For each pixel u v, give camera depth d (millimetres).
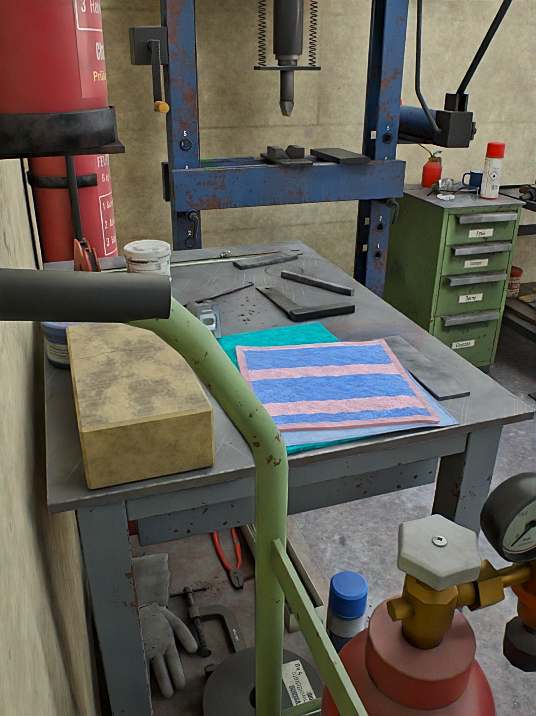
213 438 547
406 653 434
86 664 1000
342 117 2335
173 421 524
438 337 2373
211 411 533
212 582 1271
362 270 2301
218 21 2056
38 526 610
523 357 2698
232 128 2224
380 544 1658
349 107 2327
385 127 1992
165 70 1774
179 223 1914
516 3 2354
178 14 1663
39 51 366
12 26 356
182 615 1193
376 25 1932
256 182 1887
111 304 352
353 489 783
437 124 1865
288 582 447
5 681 325
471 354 2464
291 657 1047
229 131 2225
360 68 2275
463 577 392
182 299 942
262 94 2206
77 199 1146
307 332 820
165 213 2279
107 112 412
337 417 620
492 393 685
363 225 2223
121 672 652
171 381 573
